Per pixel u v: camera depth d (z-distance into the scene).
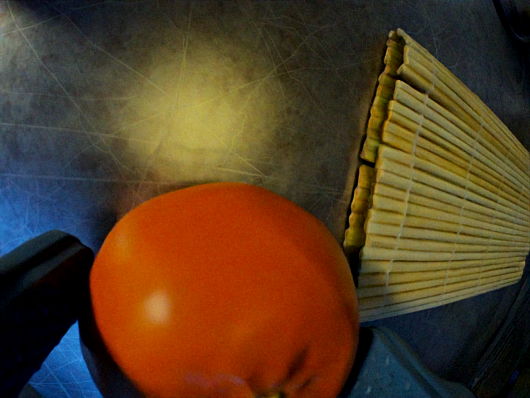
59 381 0.067
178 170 0.076
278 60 0.083
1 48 0.051
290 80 0.085
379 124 0.096
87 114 0.065
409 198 0.102
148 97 0.071
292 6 0.082
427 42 0.109
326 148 0.093
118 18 0.064
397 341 0.054
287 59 0.084
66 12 0.057
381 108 0.098
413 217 0.103
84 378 0.071
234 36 0.077
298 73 0.086
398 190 0.099
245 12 0.077
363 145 0.098
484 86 0.134
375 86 0.099
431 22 0.109
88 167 0.067
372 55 0.097
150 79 0.070
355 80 0.095
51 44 0.058
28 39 0.054
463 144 0.114
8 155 0.057
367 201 0.098
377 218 0.094
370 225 0.093
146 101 0.071
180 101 0.074
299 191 0.092
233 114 0.080
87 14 0.060
